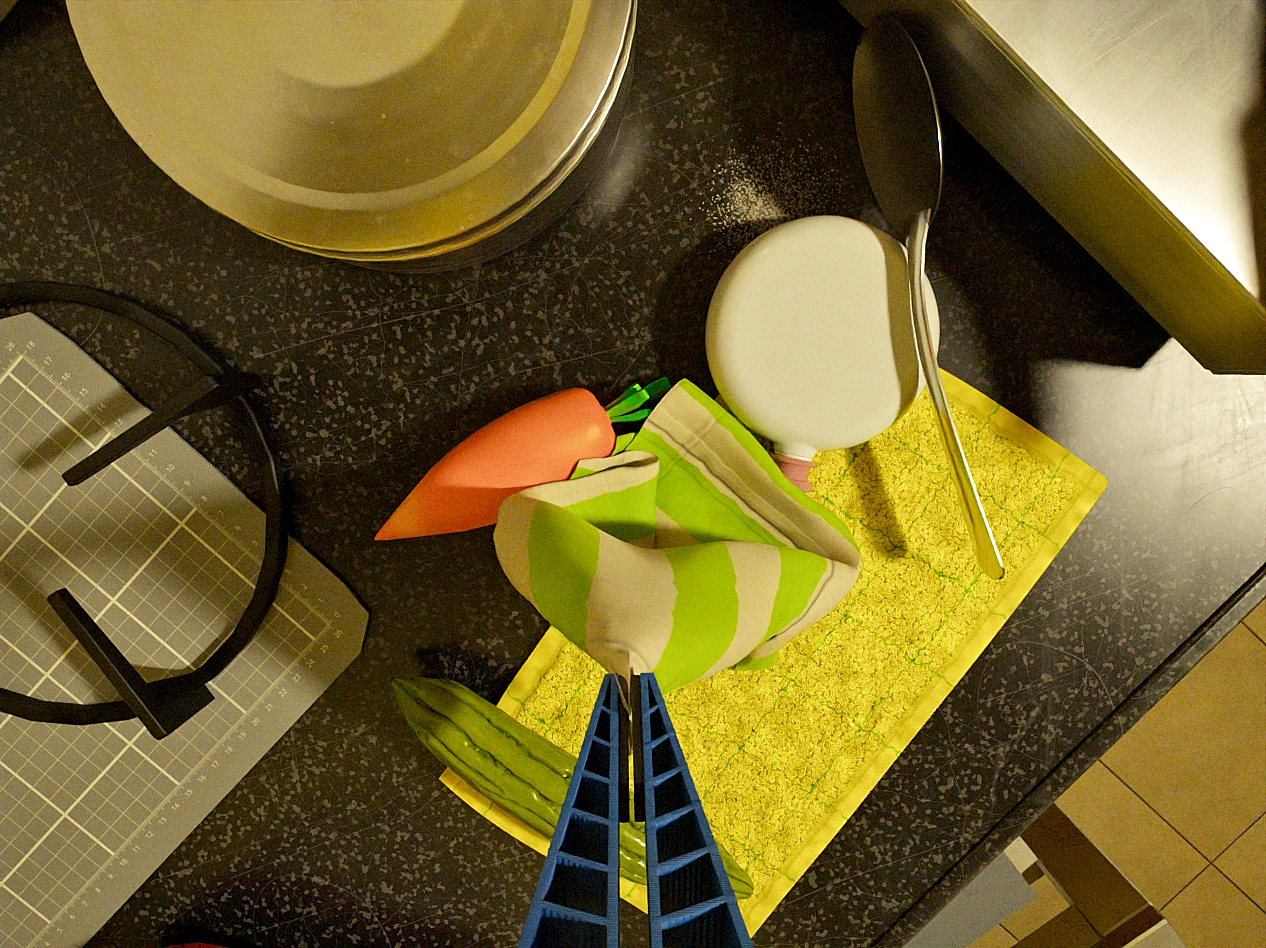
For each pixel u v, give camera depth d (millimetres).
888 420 343
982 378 368
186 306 363
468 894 402
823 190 357
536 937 123
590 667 382
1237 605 380
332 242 287
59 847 395
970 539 348
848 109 352
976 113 317
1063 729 392
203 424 370
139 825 393
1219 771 1269
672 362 367
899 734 387
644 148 354
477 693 388
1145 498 376
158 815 393
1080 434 372
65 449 368
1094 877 561
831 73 350
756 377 338
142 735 387
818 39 348
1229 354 322
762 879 397
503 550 267
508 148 280
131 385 367
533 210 314
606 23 276
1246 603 380
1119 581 382
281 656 382
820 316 335
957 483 338
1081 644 386
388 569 379
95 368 363
